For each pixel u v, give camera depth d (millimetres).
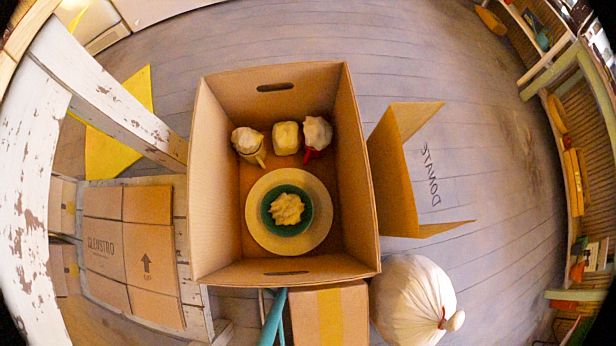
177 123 890
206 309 519
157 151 412
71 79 144
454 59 1009
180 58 1009
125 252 507
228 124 589
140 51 1067
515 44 1123
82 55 153
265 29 1045
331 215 600
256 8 1114
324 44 1003
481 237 731
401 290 477
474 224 750
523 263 662
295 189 577
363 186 369
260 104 547
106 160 833
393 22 1078
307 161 646
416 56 996
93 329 545
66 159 858
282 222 545
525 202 760
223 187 516
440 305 400
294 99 542
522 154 839
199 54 1008
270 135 705
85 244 500
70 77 141
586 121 452
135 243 519
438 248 731
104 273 477
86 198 553
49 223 366
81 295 610
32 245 71
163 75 980
